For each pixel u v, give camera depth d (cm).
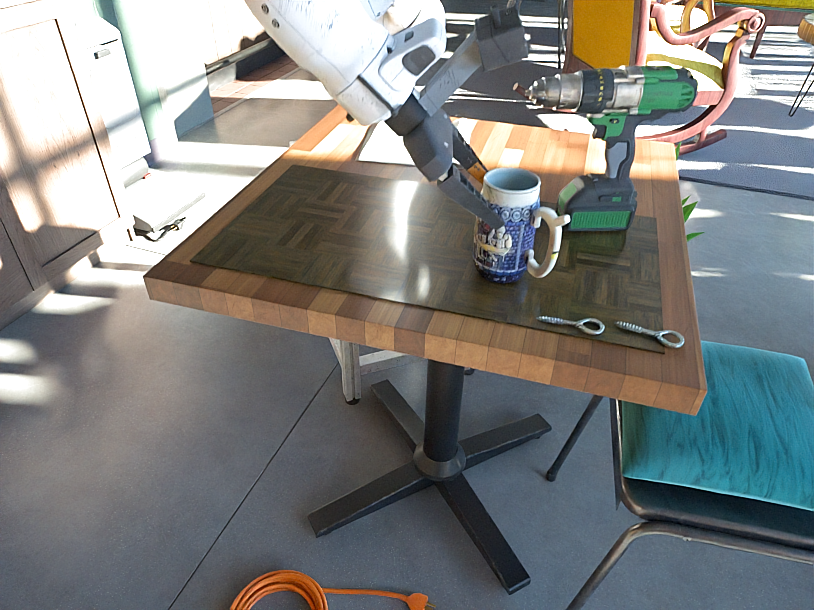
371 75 59.7
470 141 115.8
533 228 73.7
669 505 86.8
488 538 125.6
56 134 183.4
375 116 62.5
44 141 180.1
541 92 77.0
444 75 62.3
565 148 113.8
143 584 122.1
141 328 185.6
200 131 311.2
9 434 152.1
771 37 483.0
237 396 163.6
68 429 153.6
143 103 265.7
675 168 107.3
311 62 59.3
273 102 347.3
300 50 58.4
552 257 71.7
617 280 79.0
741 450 84.2
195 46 302.8
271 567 125.3
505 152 111.9
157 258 216.6
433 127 65.0
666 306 75.1
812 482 81.6
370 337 73.3
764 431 85.9
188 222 237.3
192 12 295.5
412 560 127.0
